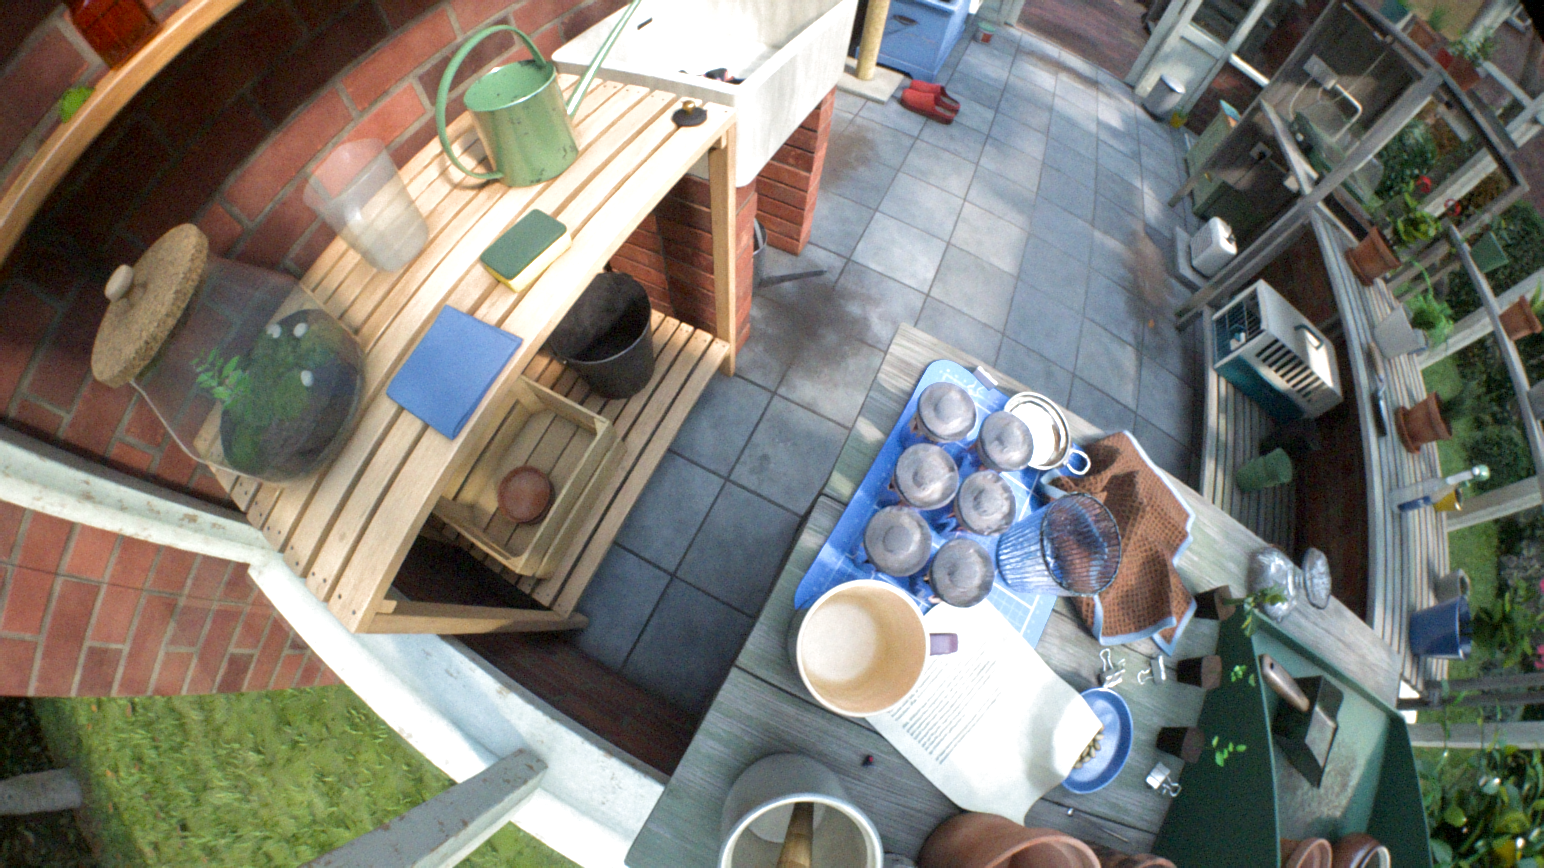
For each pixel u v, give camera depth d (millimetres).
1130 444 435
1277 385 1112
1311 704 293
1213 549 407
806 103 870
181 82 242
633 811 534
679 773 349
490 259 493
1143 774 335
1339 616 370
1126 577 389
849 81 1946
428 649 591
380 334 503
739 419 1398
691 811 339
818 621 379
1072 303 1573
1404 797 221
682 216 964
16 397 189
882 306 1532
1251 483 1078
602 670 1121
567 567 1063
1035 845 284
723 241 896
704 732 361
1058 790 337
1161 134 2091
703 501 1322
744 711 367
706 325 1350
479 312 508
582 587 1050
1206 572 399
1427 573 468
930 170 1773
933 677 371
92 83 149
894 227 1652
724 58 960
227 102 308
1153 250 1706
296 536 420
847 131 1841
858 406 1416
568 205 561
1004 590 394
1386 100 660
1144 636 360
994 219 1694
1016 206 1728
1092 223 1732
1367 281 720
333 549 418
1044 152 1882
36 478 215
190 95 261
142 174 255
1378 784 274
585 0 708
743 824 237
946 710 361
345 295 523
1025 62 2219
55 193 166
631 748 719
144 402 365
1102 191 1816
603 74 687
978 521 346
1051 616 389
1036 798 331
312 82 395
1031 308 1554
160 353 235
